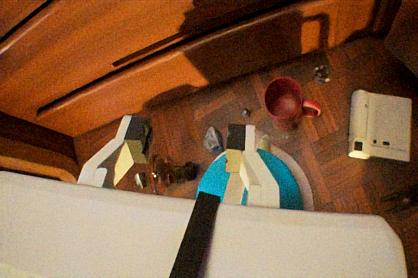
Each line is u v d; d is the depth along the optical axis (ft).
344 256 0.295
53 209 0.341
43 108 2.123
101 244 0.315
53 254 0.307
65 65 1.517
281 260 0.299
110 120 2.370
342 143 1.834
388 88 1.772
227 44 1.649
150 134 0.498
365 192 1.721
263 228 0.321
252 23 1.515
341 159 1.818
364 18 1.662
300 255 0.300
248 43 1.672
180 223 0.329
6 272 0.298
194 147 2.233
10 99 1.691
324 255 0.298
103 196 0.353
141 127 0.460
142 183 2.275
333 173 1.822
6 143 1.871
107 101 2.040
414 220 1.564
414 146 1.643
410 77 1.721
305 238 0.311
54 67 1.506
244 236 0.317
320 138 1.896
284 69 2.081
